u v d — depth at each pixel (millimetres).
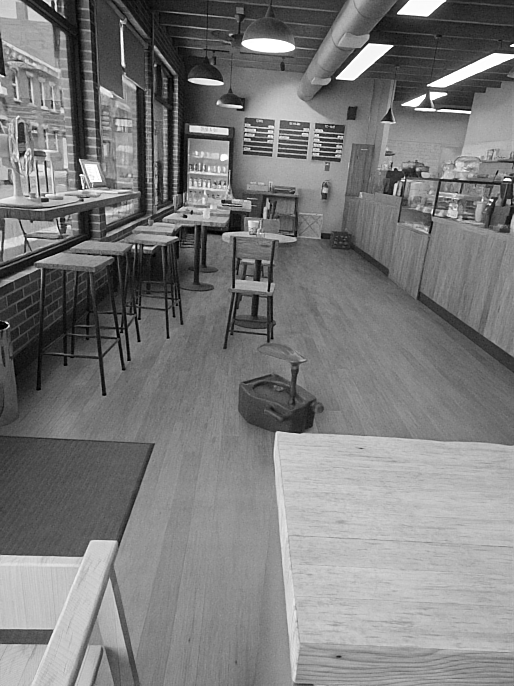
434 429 2648
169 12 6012
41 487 1942
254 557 1680
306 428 2535
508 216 4307
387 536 512
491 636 409
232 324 3858
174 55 7901
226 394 2869
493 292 3879
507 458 678
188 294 5028
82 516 1802
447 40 6650
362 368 3420
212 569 1617
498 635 410
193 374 3110
